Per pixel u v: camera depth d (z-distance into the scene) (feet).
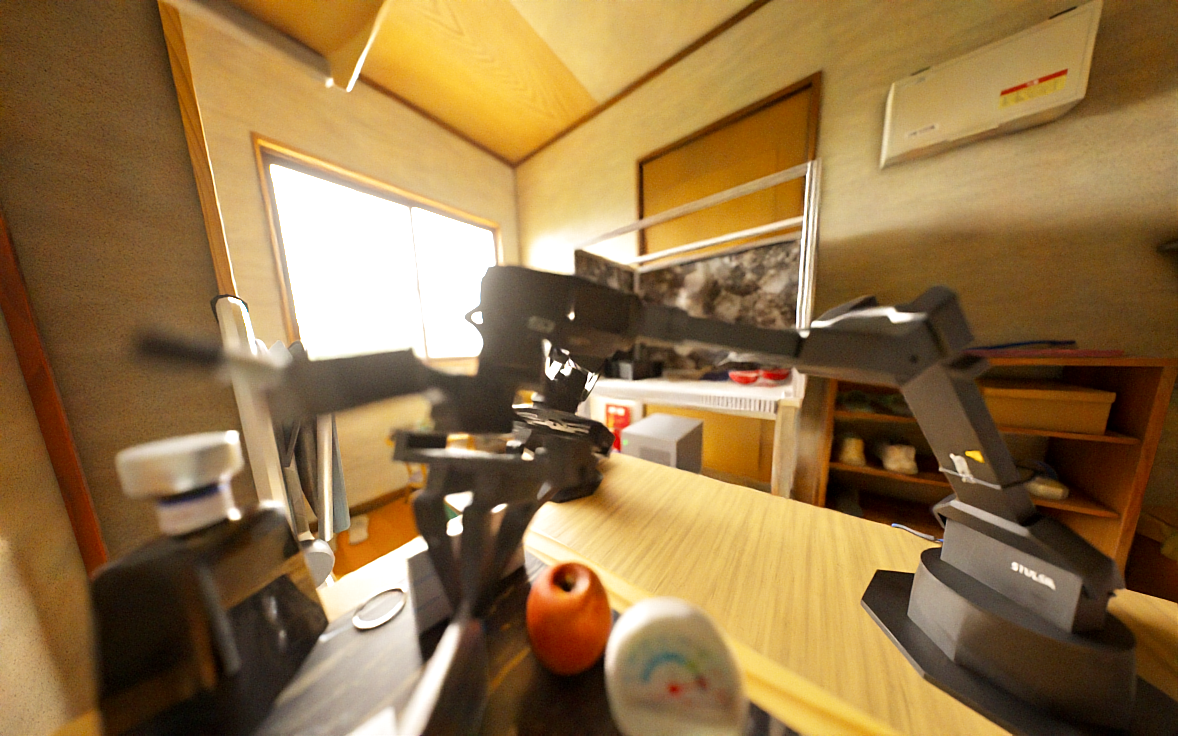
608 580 0.897
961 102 2.917
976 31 2.981
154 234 1.776
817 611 1.193
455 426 0.526
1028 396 2.541
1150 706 0.839
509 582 0.893
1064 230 2.823
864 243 3.694
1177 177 2.467
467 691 0.519
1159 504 2.708
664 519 1.841
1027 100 2.689
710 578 1.376
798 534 1.658
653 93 5.078
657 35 4.428
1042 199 2.875
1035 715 0.828
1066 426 2.448
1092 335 2.805
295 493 1.333
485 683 0.599
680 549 1.573
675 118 4.907
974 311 3.226
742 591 1.299
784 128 4.064
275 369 0.312
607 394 3.792
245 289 4.026
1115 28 2.545
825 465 3.459
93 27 1.590
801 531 1.682
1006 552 0.944
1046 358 2.414
